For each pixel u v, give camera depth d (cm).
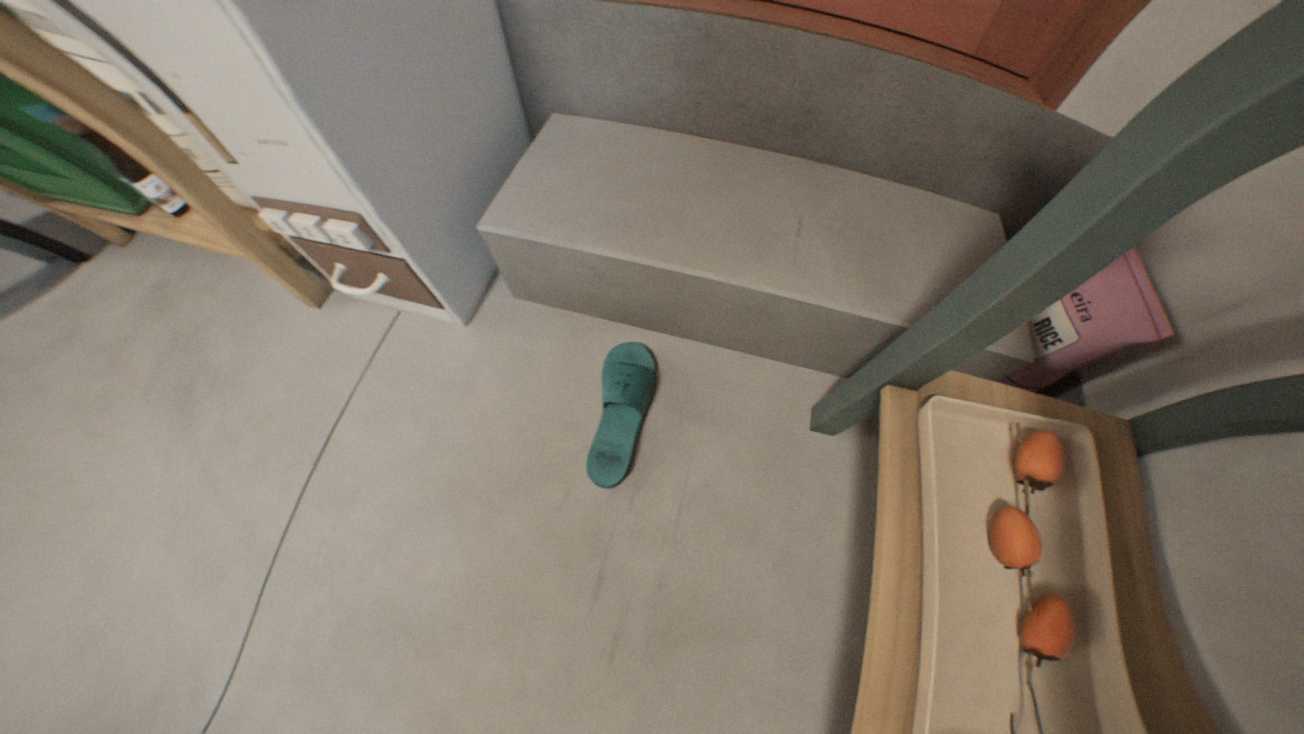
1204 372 35.3
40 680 41.0
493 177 66.8
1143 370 43.8
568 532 56.0
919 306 51.4
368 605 49.9
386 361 67.5
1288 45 11.3
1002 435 39.8
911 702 28.7
